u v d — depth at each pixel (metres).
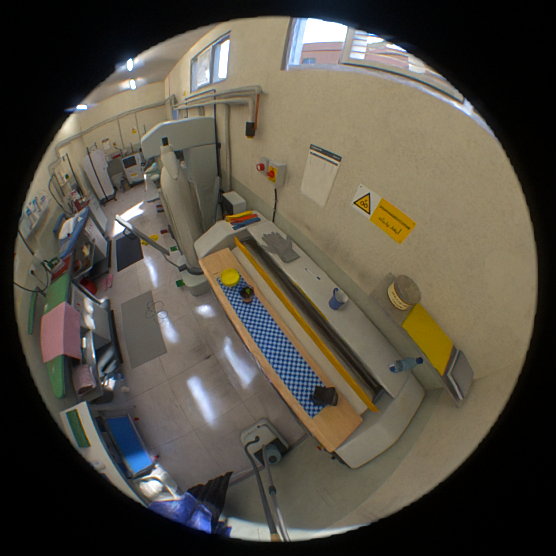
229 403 1.378
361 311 0.915
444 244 0.435
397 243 0.605
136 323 1.658
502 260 0.242
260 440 1.027
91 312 1.225
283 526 0.156
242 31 0.340
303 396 0.713
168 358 1.525
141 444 0.829
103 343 1.316
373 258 0.741
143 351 1.494
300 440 1.197
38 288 0.633
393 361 0.714
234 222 1.229
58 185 1.084
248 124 0.846
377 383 0.814
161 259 2.267
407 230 0.540
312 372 0.788
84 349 0.934
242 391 1.467
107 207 2.995
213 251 1.179
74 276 1.317
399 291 0.527
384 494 0.229
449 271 0.449
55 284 0.819
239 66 0.637
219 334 1.779
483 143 0.143
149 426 1.058
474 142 0.173
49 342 0.538
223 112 1.096
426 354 0.459
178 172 0.911
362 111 0.422
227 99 0.852
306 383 0.752
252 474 0.928
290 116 0.681
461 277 0.410
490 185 0.200
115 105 1.686
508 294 0.235
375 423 0.568
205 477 0.865
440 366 0.427
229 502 0.552
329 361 0.838
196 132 1.199
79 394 0.672
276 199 1.140
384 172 0.508
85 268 1.418
